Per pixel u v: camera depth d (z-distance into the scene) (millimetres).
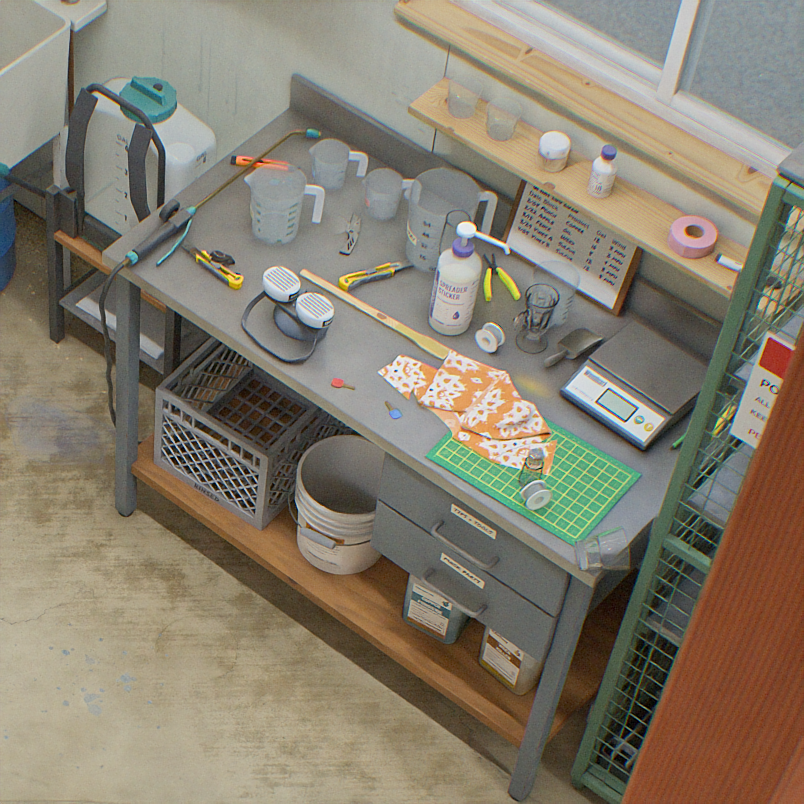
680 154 4150
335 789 4839
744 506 1484
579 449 4253
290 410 5241
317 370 4375
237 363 5206
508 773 4868
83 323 5680
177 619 5113
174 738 4915
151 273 4533
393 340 4426
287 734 4924
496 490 4189
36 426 5467
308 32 4670
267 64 4832
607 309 4476
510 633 4395
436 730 4935
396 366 4378
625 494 4190
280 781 4850
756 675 1589
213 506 5061
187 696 4984
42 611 5124
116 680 5008
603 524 4145
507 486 4195
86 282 5551
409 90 4560
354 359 4393
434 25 4370
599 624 4869
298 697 4985
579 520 4147
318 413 5226
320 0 4581
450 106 4364
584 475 4213
